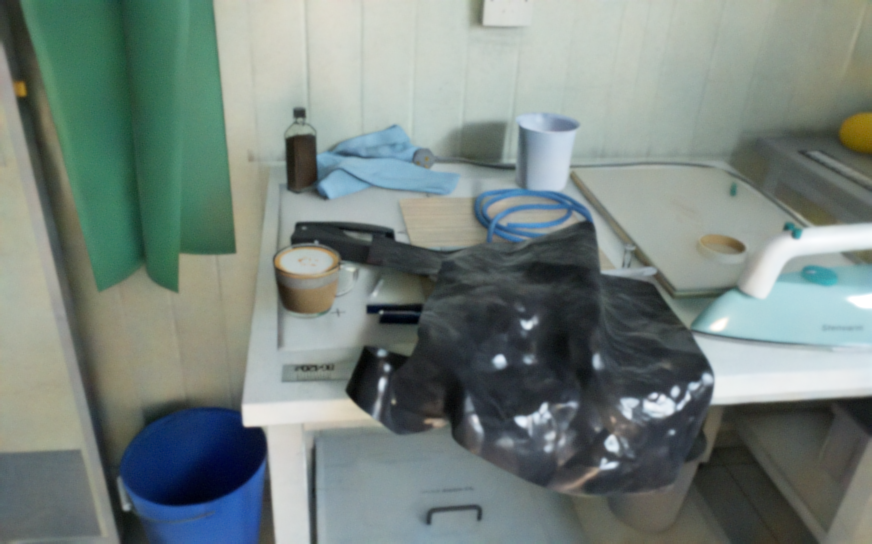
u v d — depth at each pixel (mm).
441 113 1347
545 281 872
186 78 1250
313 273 851
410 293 945
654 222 1140
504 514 1440
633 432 771
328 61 1272
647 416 776
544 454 760
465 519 1424
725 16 1335
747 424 1711
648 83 1377
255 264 1444
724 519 1670
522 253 930
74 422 1364
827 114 1464
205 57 1237
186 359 1529
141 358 1512
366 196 1216
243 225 1400
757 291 851
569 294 847
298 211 1152
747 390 833
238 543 1439
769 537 1629
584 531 1411
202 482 1608
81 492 1445
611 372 795
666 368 818
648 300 943
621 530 1417
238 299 1477
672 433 787
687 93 1398
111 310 1448
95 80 1158
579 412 779
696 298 967
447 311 828
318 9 1228
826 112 1461
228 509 1360
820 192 1266
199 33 1217
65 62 1106
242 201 1376
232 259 1431
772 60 1390
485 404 739
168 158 1178
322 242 1003
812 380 840
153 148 1180
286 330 858
